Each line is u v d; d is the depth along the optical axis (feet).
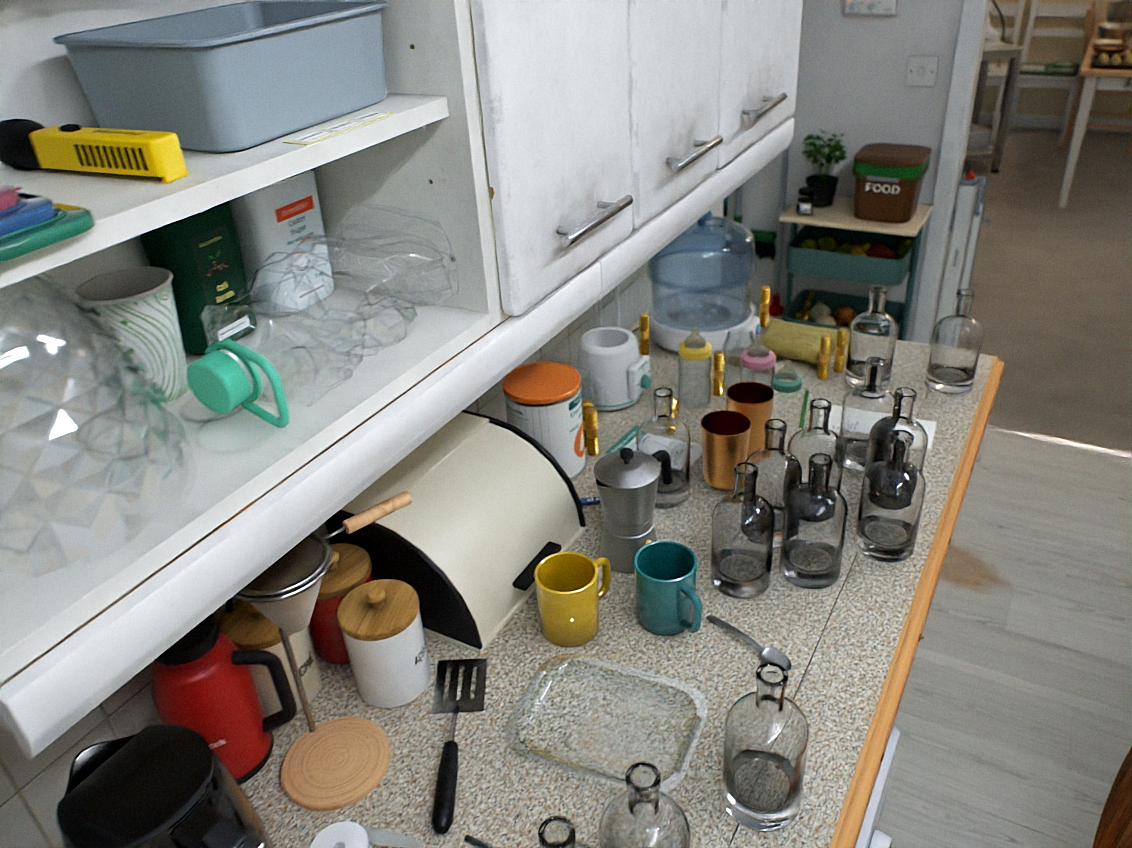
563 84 3.114
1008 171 18.795
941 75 8.847
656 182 3.962
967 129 9.115
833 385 5.603
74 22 2.535
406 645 3.471
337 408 2.618
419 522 3.822
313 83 2.467
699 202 4.494
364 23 2.585
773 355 5.160
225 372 2.431
